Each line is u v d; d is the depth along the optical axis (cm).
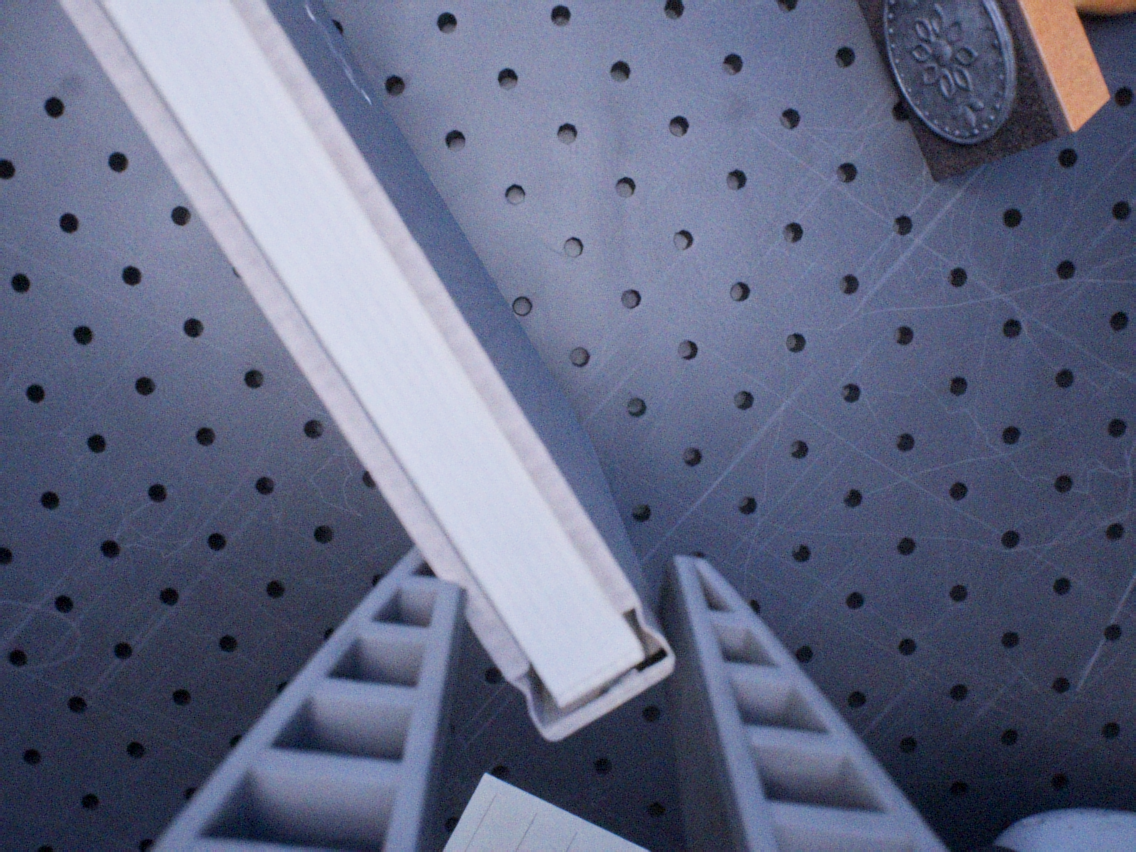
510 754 33.9
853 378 32.3
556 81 30.8
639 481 32.6
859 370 32.2
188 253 31.3
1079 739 34.2
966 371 32.3
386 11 30.4
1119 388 32.5
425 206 18.6
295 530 32.6
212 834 8.0
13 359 31.7
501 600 12.4
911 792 34.3
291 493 32.5
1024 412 32.5
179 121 11.5
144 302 31.5
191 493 32.4
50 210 31.1
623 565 13.0
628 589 12.1
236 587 32.9
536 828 34.2
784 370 32.2
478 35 30.6
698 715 10.6
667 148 31.1
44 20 30.3
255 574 32.8
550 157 31.1
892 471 32.7
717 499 32.7
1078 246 31.8
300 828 8.8
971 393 32.4
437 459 12.1
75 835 34.0
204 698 33.4
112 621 33.0
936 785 34.3
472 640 33.3
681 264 31.6
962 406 32.5
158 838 34.1
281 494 32.5
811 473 32.7
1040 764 34.3
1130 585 33.4
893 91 31.0
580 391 32.2
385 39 30.5
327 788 8.6
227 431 32.1
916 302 31.9
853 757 9.9
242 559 32.7
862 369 32.2
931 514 32.9
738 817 8.9
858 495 33.3
